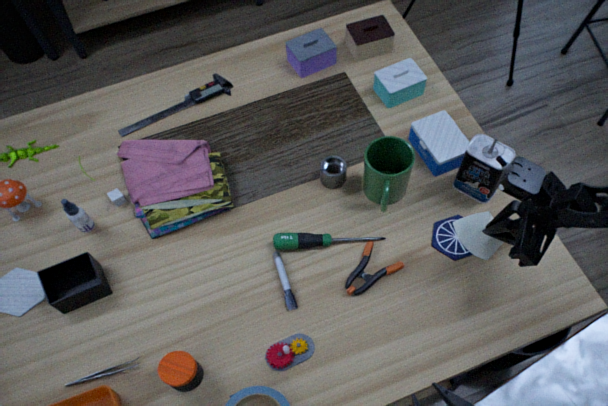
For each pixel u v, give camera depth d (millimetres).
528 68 2211
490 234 838
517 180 685
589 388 1002
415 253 895
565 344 1033
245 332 842
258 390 783
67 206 837
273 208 925
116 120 992
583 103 2146
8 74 2183
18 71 2189
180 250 894
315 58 1003
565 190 710
